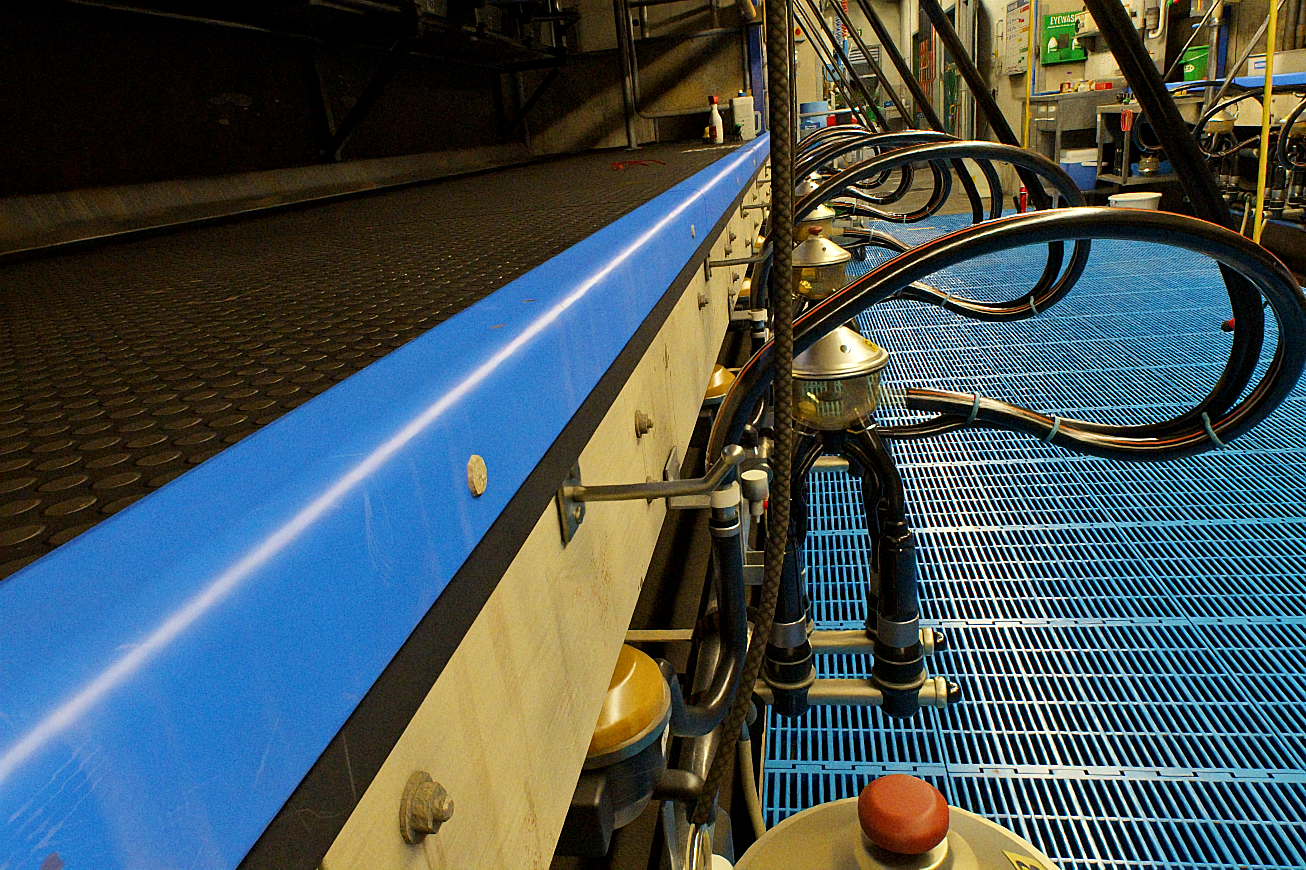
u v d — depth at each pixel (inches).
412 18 129.84
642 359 27.43
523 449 12.70
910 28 611.92
